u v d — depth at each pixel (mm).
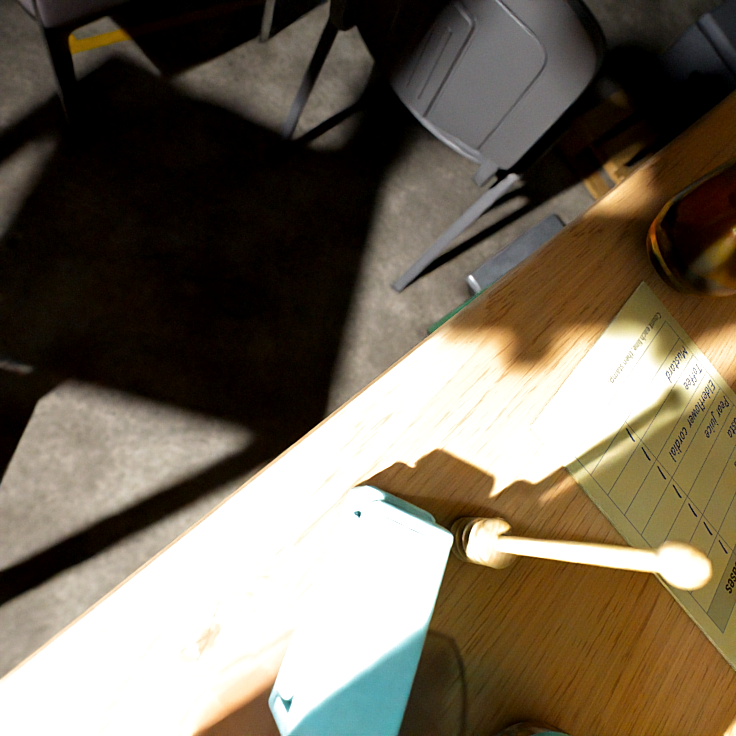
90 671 157
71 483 947
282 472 196
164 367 1067
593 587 237
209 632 172
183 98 1258
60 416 970
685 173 364
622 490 258
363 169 1415
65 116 1131
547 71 661
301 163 1341
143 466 1001
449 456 227
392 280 1352
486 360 249
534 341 265
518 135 776
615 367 280
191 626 171
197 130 1249
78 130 1103
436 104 826
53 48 898
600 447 260
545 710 212
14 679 150
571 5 582
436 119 852
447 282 1422
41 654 155
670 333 306
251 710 170
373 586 164
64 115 1131
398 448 218
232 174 1253
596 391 269
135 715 158
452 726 195
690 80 1634
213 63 1319
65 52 924
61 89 983
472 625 209
